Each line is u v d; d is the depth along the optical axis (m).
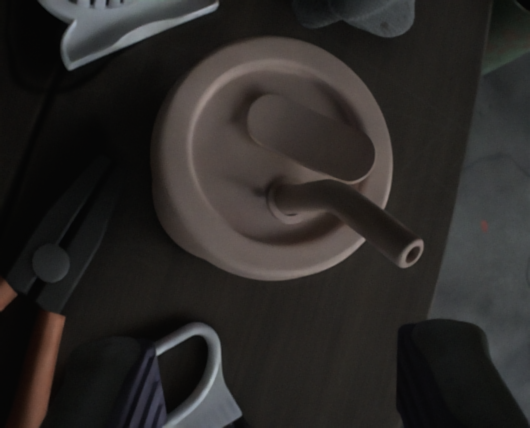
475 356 0.093
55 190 0.291
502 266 1.350
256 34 0.328
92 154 0.298
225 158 0.229
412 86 0.350
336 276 0.324
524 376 1.338
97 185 0.292
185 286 0.303
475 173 1.356
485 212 1.352
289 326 0.315
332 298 0.323
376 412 0.322
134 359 0.099
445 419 0.079
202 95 0.225
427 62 0.354
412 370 0.094
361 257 0.329
